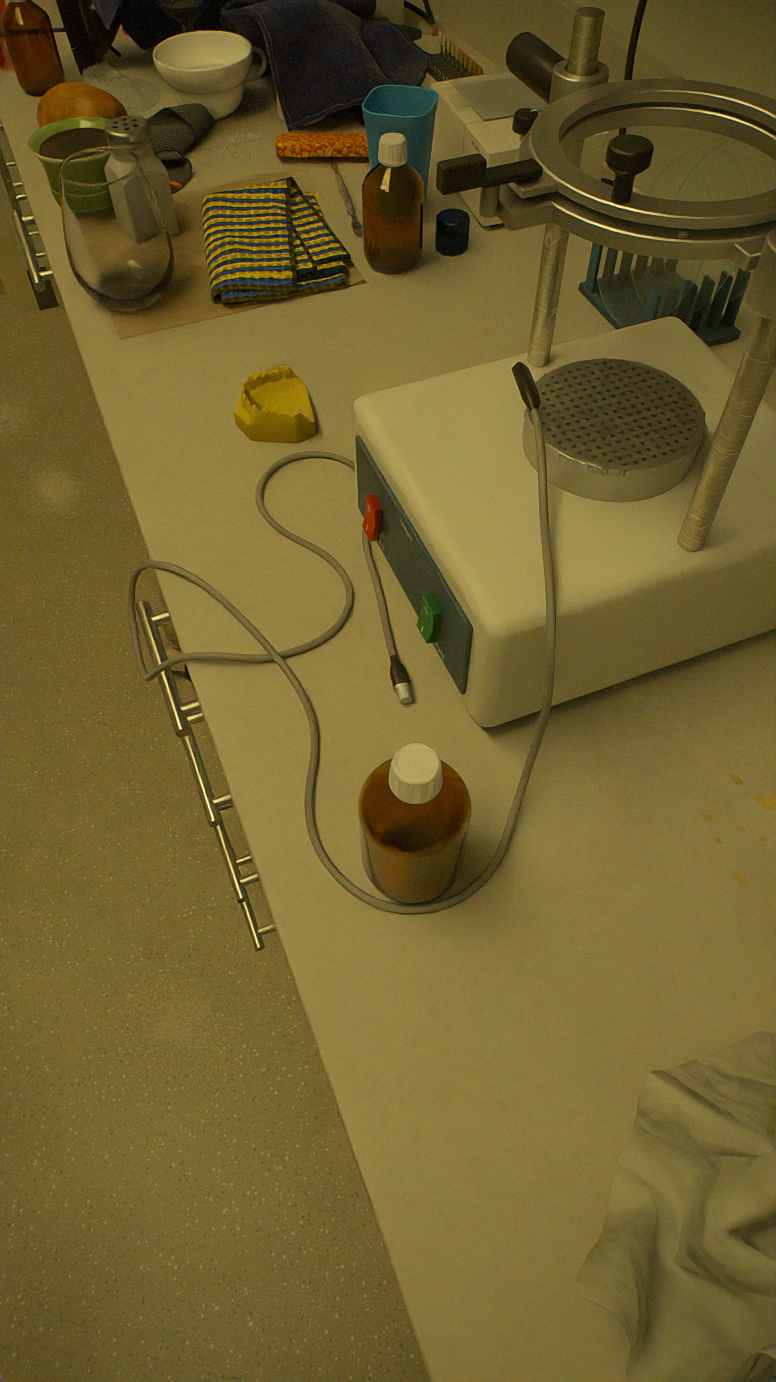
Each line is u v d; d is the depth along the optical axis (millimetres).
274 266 801
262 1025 1278
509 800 511
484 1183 400
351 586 601
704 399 551
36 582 1777
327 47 942
